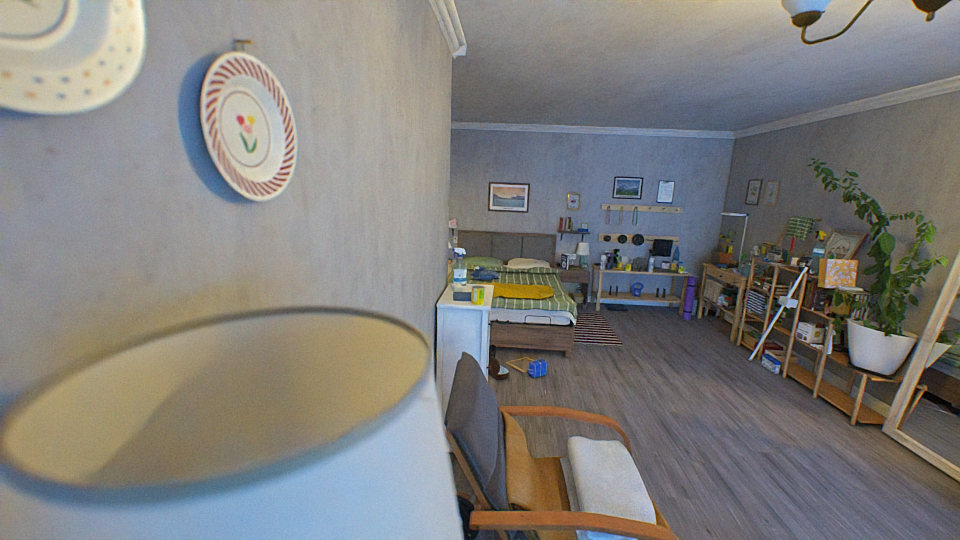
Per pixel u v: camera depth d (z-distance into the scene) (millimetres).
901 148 3040
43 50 315
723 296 4827
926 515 2100
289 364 452
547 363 3740
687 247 5635
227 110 523
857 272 3366
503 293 3994
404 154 1424
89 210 362
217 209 521
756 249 4676
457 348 2240
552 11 1916
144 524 176
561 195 5575
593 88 3322
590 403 3068
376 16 1073
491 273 4623
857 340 2903
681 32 2100
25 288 316
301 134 720
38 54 310
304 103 725
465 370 1596
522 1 1826
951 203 2678
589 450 1713
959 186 2635
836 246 3520
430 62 1784
